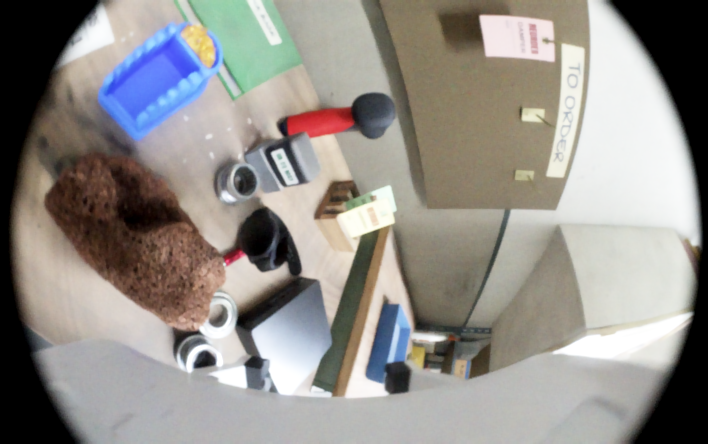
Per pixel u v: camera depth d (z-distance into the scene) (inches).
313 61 11.14
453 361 39.08
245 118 7.88
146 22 2.09
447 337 38.16
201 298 4.52
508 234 18.45
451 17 6.36
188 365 4.47
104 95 2.00
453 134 12.45
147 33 2.41
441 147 13.59
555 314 13.72
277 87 9.38
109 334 2.81
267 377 3.31
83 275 2.33
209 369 2.38
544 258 17.90
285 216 10.95
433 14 6.56
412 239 23.91
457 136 12.46
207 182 6.61
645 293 5.61
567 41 3.96
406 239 24.23
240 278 8.20
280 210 10.58
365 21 8.24
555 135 8.93
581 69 4.63
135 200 3.25
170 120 4.69
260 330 7.37
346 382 12.99
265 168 8.15
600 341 8.03
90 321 2.30
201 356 5.83
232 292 7.75
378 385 19.70
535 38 4.65
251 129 8.32
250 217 7.87
